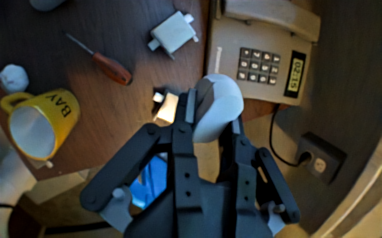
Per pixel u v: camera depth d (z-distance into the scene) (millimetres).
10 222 723
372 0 100
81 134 238
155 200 67
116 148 271
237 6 172
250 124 620
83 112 224
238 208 66
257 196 99
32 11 126
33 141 152
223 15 200
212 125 110
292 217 74
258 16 175
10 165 286
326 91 256
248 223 60
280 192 83
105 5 168
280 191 83
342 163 232
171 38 196
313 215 339
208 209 68
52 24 149
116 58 209
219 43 224
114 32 191
